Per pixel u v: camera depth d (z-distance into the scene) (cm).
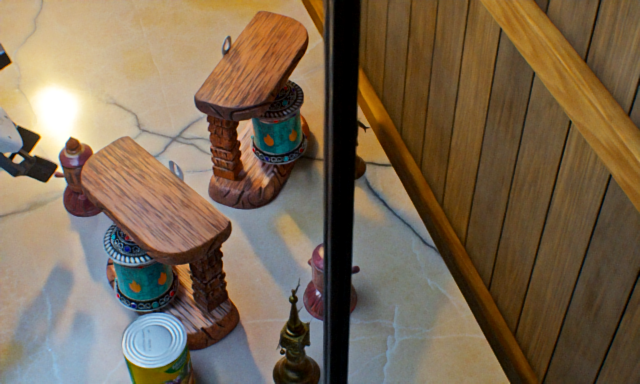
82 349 119.7
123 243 112.3
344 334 87.6
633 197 131.1
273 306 124.6
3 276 127.5
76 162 129.1
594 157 146.2
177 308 120.7
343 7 60.5
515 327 193.7
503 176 181.7
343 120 68.3
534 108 162.1
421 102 215.7
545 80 148.2
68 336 121.0
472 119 189.6
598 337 158.9
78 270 128.4
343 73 65.1
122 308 124.1
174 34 163.6
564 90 143.0
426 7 198.6
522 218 177.8
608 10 132.0
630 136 130.8
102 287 126.5
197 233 107.3
